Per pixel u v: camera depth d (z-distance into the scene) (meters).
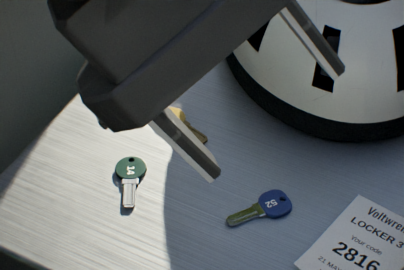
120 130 0.413
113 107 0.398
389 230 0.603
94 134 0.681
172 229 0.611
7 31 0.724
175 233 0.609
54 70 0.807
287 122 0.678
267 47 0.658
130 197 0.630
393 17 0.627
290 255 0.592
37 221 0.620
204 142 0.669
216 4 0.385
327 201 0.626
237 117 0.690
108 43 0.381
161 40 0.388
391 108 0.640
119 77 0.391
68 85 0.838
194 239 0.605
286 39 0.645
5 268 0.618
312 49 0.426
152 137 0.677
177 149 0.431
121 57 0.386
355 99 0.633
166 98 0.400
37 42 0.768
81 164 0.659
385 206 0.621
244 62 0.690
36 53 0.772
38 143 0.676
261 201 0.622
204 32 0.389
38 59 0.778
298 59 0.641
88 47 0.380
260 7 0.391
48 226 0.617
